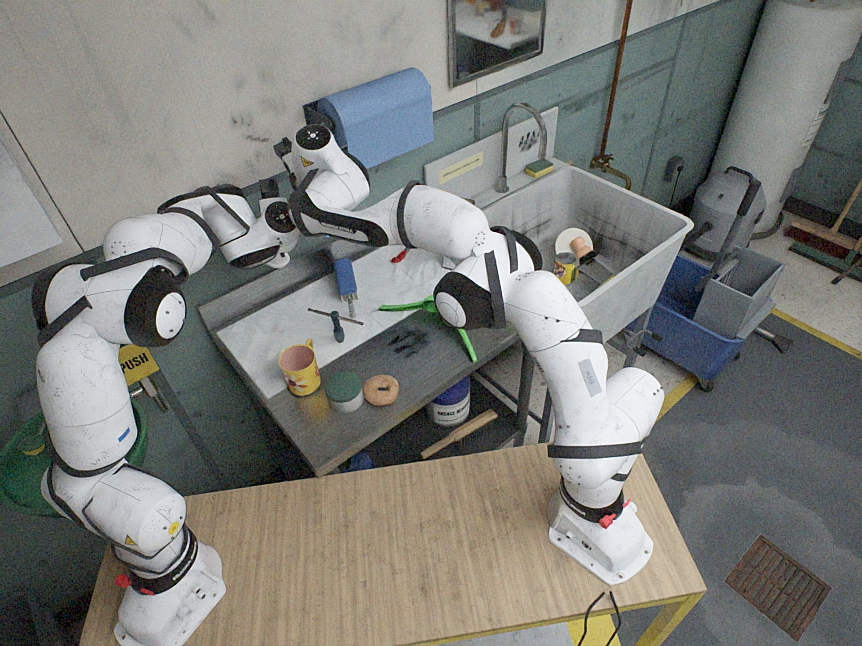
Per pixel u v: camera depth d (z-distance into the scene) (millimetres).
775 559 1863
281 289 1628
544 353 872
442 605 1056
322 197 1060
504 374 2512
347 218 997
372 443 1932
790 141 2757
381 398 1307
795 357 2502
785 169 2870
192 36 1141
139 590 974
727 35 2609
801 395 2348
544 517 1174
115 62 1076
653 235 1938
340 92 1344
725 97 2948
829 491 2027
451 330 1495
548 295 849
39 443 1111
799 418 2264
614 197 1998
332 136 1077
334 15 1316
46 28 979
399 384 1367
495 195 1978
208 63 1190
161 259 834
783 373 2439
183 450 1734
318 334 1505
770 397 2348
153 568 956
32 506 1146
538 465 1265
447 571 1102
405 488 1239
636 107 2415
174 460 1731
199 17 1131
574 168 2092
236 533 1179
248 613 1060
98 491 835
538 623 1045
